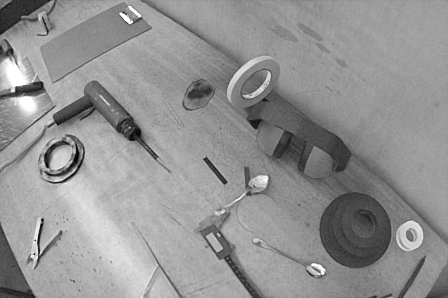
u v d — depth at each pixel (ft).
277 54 2.219
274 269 1.689
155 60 2.547
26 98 2.426
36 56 2.738
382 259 1.665
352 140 2.154
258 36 2.246
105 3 3.120
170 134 2.164
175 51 2.592
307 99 2.290
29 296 2.743
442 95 1.283
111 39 2.730
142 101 2.324
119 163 2.065
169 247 1.775
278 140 1.811
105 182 1.997
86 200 1.935
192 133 2.161
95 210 1.899
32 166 2.078
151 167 2.042
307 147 1.759
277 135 1.809
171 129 2.184
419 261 1.627
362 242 1.592
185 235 1.810
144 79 2.440
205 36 2.843
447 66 1.157
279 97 2.295
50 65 2.621
